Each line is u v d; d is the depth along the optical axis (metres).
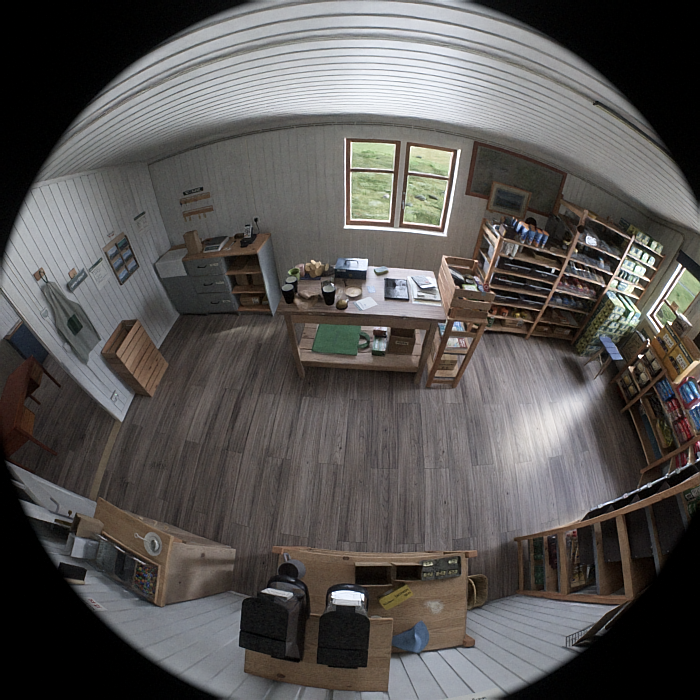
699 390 1.096
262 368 2.559
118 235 1.711
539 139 1.232
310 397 2.367
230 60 0.464
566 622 0.497
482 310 1.872
